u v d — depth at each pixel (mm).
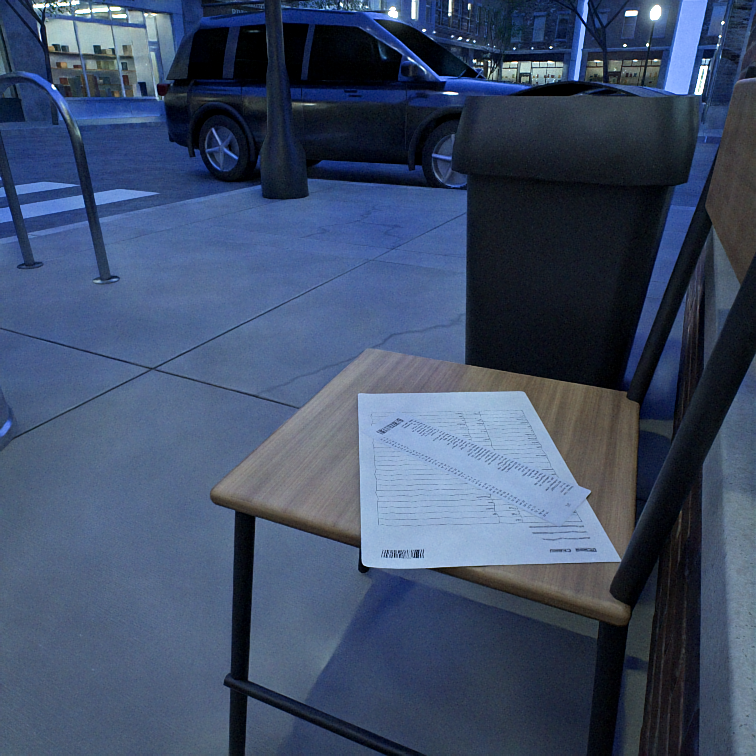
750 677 243
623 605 429
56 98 2395
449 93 5234
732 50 13425
